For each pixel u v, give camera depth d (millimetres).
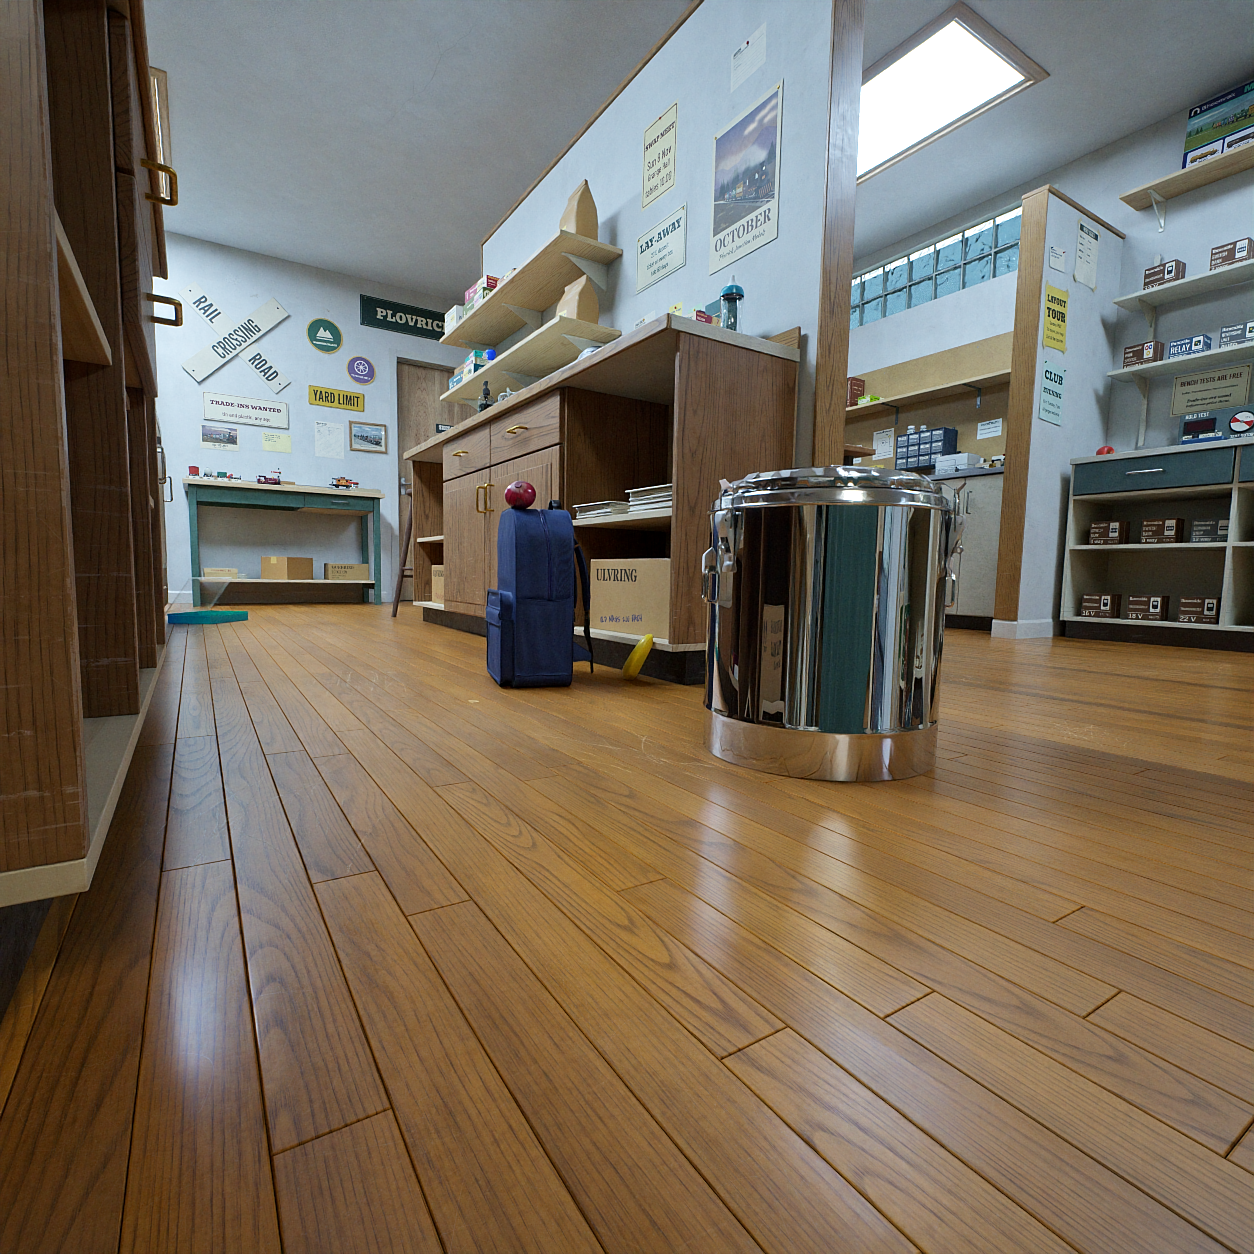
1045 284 3189
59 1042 399
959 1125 351
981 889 619
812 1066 391
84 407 729
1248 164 3099
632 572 1935
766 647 960
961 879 639
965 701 1577
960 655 2535
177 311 922
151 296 883
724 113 2068
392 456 5691
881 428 4812
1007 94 3230
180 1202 300
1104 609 3345
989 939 533
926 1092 373
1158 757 1103
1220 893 621
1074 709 1504
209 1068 380
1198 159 3206
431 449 3265
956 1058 400
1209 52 2969
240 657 2088
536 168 3921
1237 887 634
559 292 2930
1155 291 3268
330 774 925
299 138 3689
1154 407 3471
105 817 477
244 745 1066
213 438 4997
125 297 755
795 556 928
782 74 1865
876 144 3638
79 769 391
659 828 752
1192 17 2787
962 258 4367
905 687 940
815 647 927
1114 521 3296
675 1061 393
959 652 2639
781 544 937
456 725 1232
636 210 2485
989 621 3783
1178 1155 335
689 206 2225
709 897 594
